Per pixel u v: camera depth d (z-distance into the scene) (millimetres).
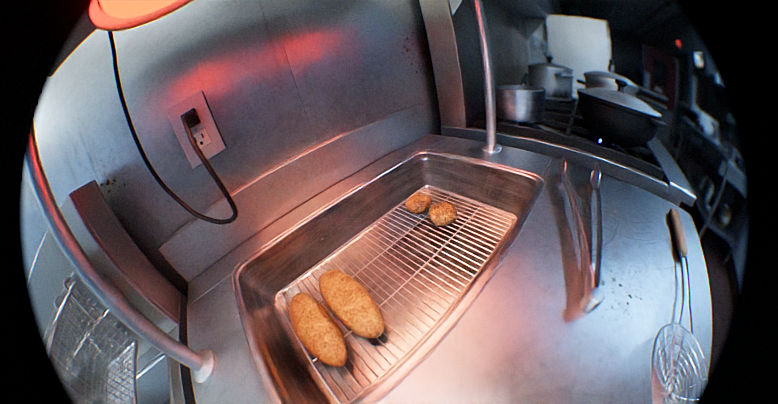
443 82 564
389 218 496
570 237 216
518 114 500
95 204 118
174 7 73
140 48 118
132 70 128
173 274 301
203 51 215
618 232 188
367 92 478
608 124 295
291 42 314
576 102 700
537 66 693
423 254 363
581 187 282
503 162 404
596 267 164
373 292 344
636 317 102
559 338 134
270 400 140
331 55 381
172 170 259
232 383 155
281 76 337
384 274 370
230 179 347
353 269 395
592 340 116
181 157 265
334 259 427
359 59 427
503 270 214
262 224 400
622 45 2329
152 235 255
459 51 470
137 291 167
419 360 160
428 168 537
